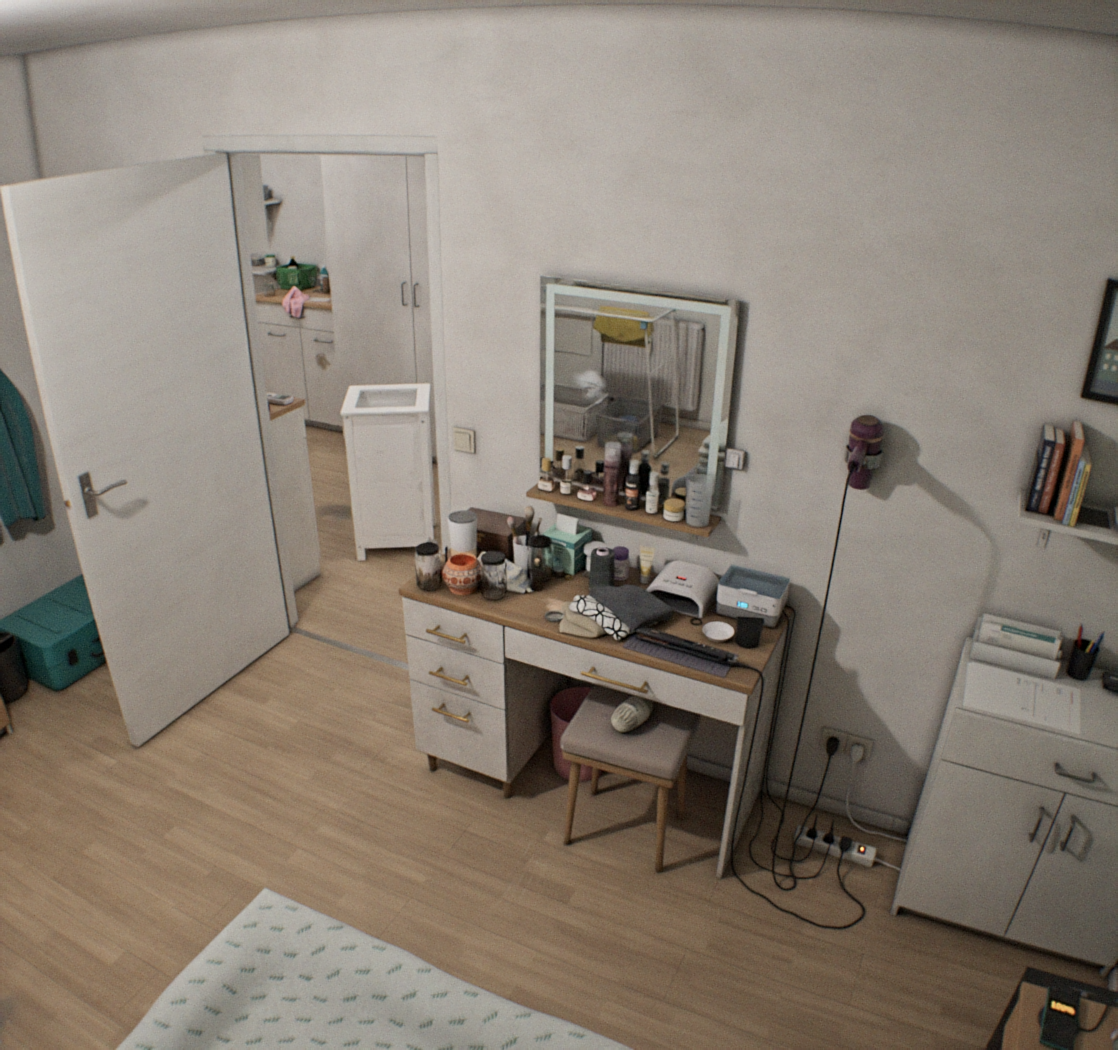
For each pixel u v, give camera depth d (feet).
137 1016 7.344
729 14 6.905
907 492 8.021
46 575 12.701
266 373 19.880
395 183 15.839
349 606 13.482
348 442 13.739
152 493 9.895
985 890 7.933
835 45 6.678
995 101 6.359
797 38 6.773
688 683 8.067
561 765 10.253
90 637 11.646
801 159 7.186
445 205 8.767
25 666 11.455
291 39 8.658
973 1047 7.260
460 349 9.421
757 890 8.901
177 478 10.191
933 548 8.134
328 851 9.225
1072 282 6.679
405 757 10.569
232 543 11.275
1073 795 7.154
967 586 8.141
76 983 7.576
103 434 9.095
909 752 9.157
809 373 7.952
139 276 9.024
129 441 9.432
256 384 11.171
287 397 12.844
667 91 7.398
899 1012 7.614
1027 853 7.575
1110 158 6.169
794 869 9.148
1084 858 7.344
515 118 8.071
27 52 10.110
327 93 8.764
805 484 8.421
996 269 6.897
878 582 8.517
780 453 8.398
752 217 7.571
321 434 19.696
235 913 8.444
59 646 11.204
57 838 9.132
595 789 10.031
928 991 7.799
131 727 10.339
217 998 5.367
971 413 7.475
